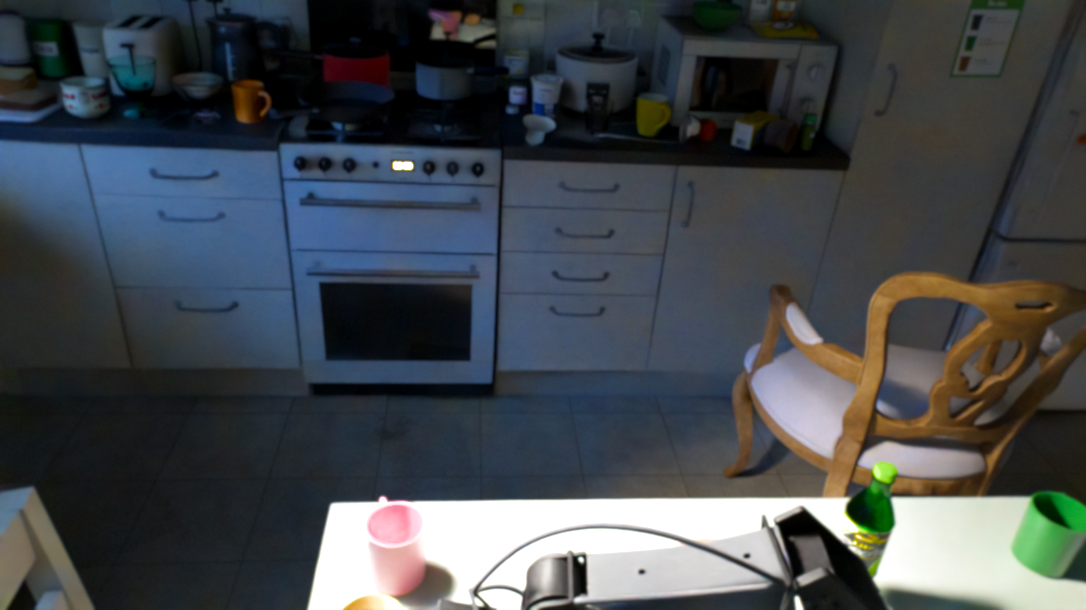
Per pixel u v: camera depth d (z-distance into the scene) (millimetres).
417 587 1091
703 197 2351
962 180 2396
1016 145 2353
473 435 2540
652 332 2581
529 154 2218
